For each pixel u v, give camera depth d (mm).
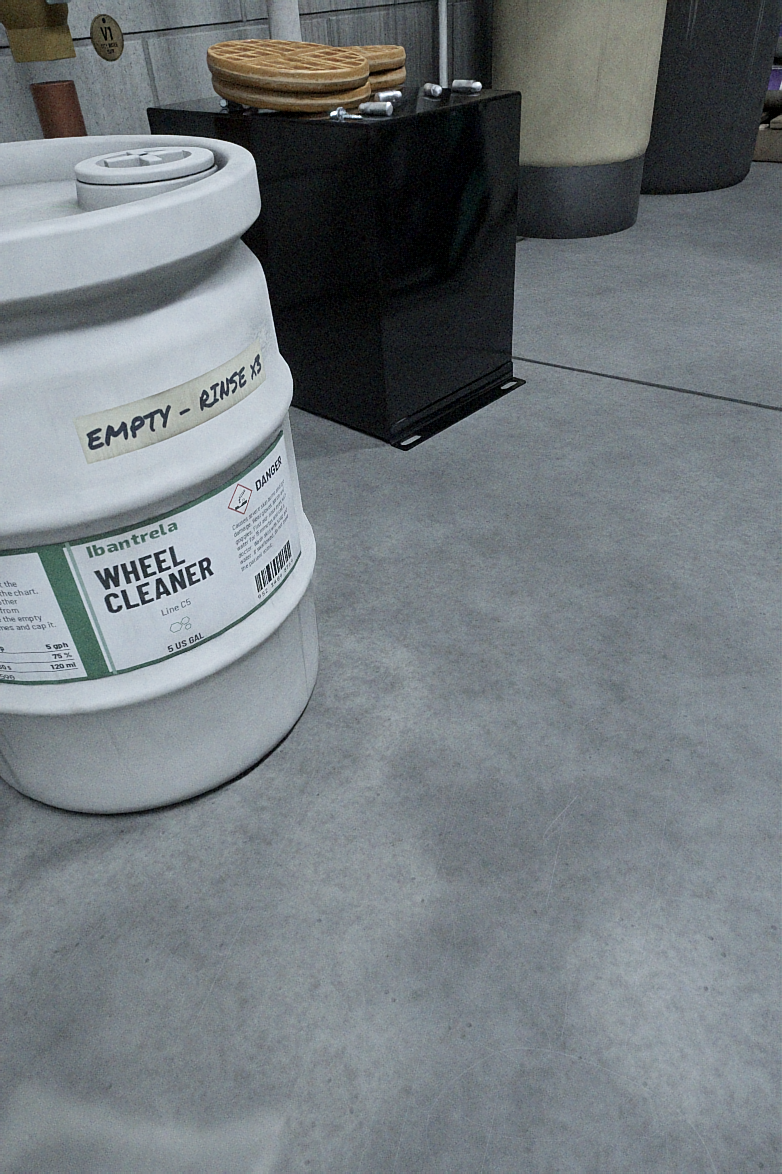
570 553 770
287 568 521
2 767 536
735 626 673
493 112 876
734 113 1811
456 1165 380
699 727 588
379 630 695
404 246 856
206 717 508
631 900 483
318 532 824
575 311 1305
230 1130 397
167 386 389
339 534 819
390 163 796
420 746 588
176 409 395
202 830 540
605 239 1632
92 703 460
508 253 994
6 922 494
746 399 1013
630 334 1211
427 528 819
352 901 492
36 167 520
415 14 1516
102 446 380
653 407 1010
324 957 465
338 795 557
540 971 452
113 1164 389
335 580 757
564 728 594
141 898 502
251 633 497
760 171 2053
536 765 568
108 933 485
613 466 898
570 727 595
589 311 1301
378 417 958
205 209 370
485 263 968
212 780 543
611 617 692
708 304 1296
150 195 425
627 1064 411
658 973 447
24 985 462
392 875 505
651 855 506
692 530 789
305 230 888
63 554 404
